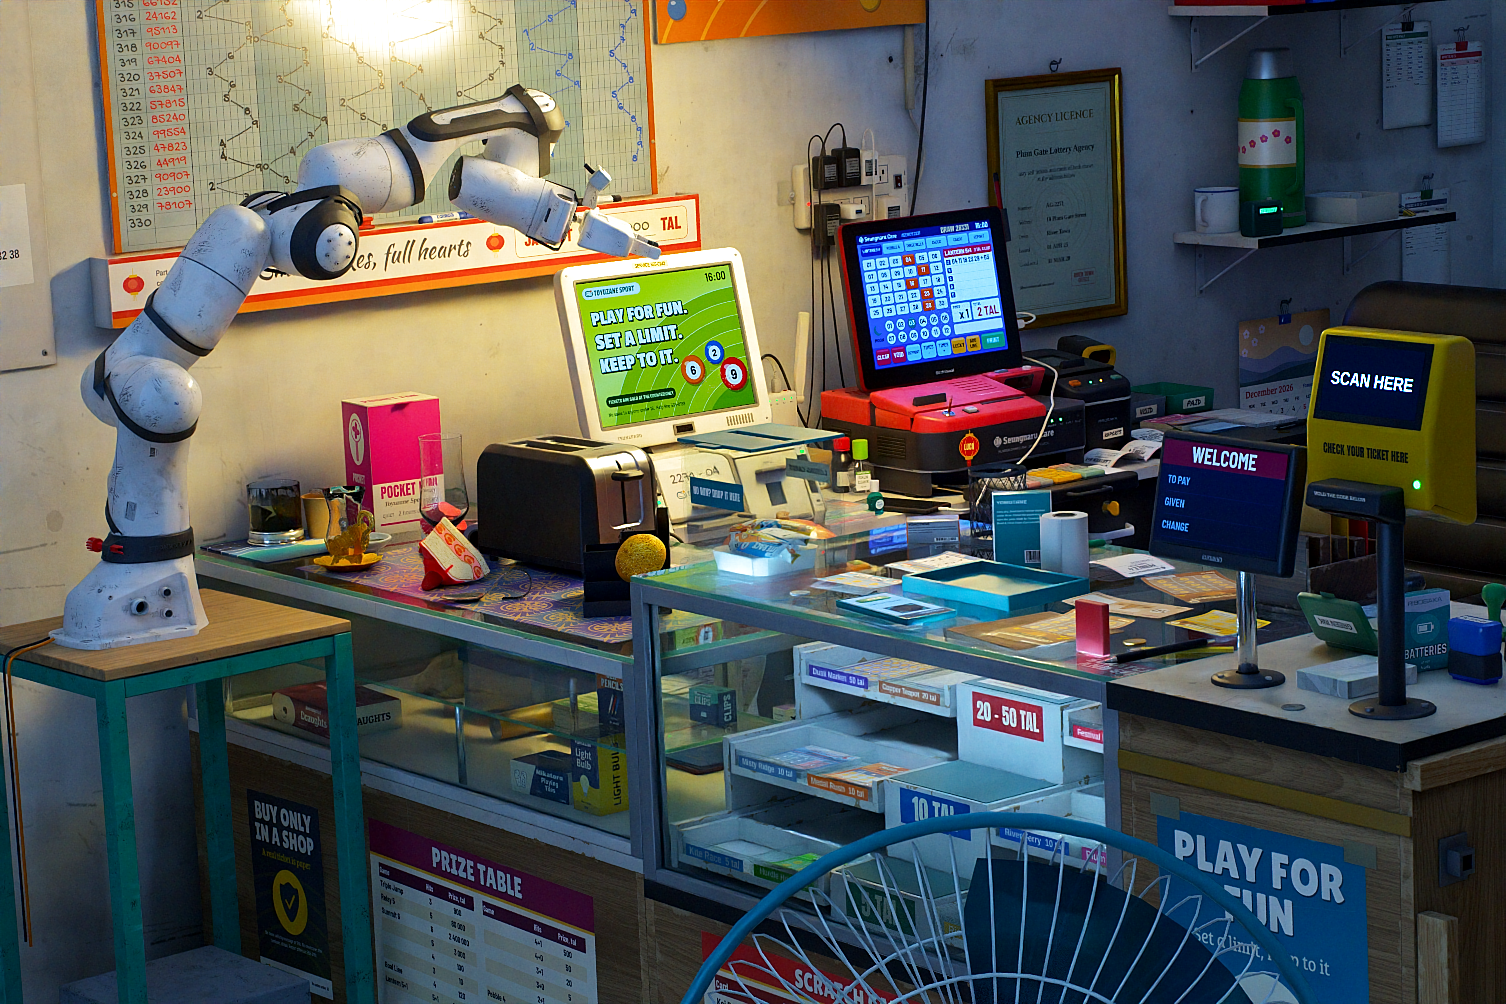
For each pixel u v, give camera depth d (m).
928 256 6.087
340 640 4.991
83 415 5.424
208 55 5.482
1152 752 3.850
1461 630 3.780
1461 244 7.368
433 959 5.091
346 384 5.712
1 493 5.353
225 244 4.947
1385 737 3.569
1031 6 6.548
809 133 6.252
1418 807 3.569
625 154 5.997
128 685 4.772
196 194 5.495
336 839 5.261
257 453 5.623
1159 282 6.832
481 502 5.281
